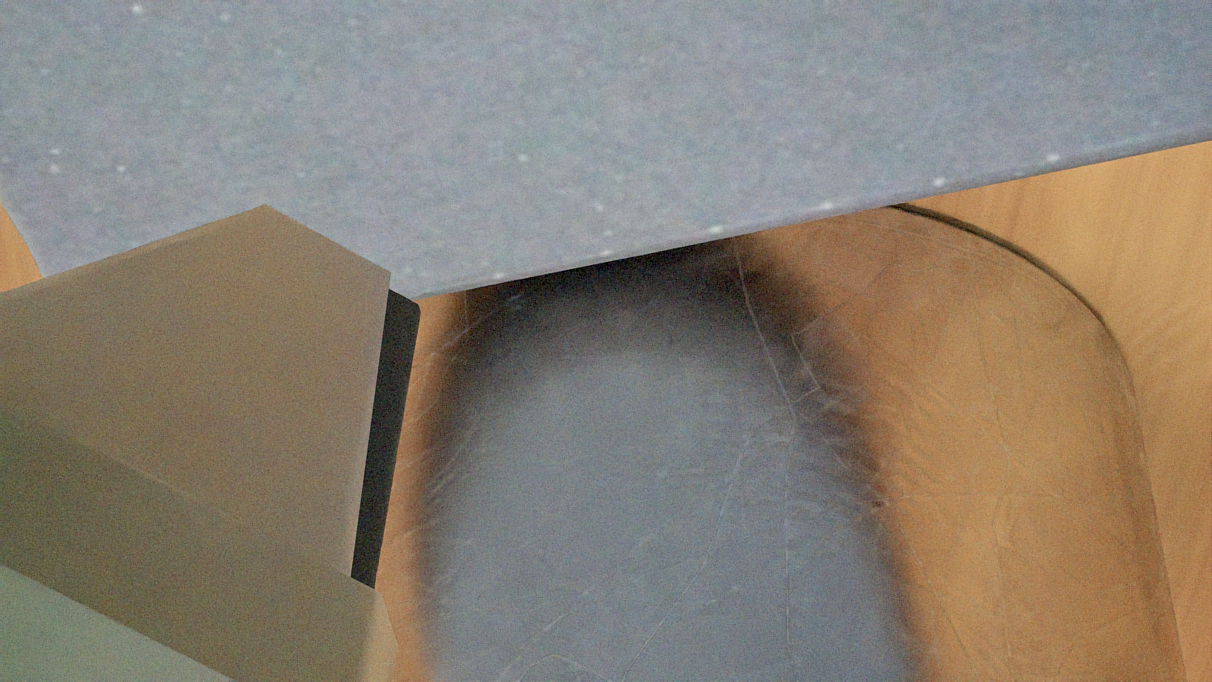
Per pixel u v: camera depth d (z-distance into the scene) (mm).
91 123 221
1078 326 249
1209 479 276
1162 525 282
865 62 217
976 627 220
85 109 220
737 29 215
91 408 109
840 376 229
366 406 121
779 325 231
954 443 229
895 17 214
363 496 119
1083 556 231
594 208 227
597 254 230
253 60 217
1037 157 224
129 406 111
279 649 96
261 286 124
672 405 227
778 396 227
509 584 221
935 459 227
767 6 214
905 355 232
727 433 225
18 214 227
